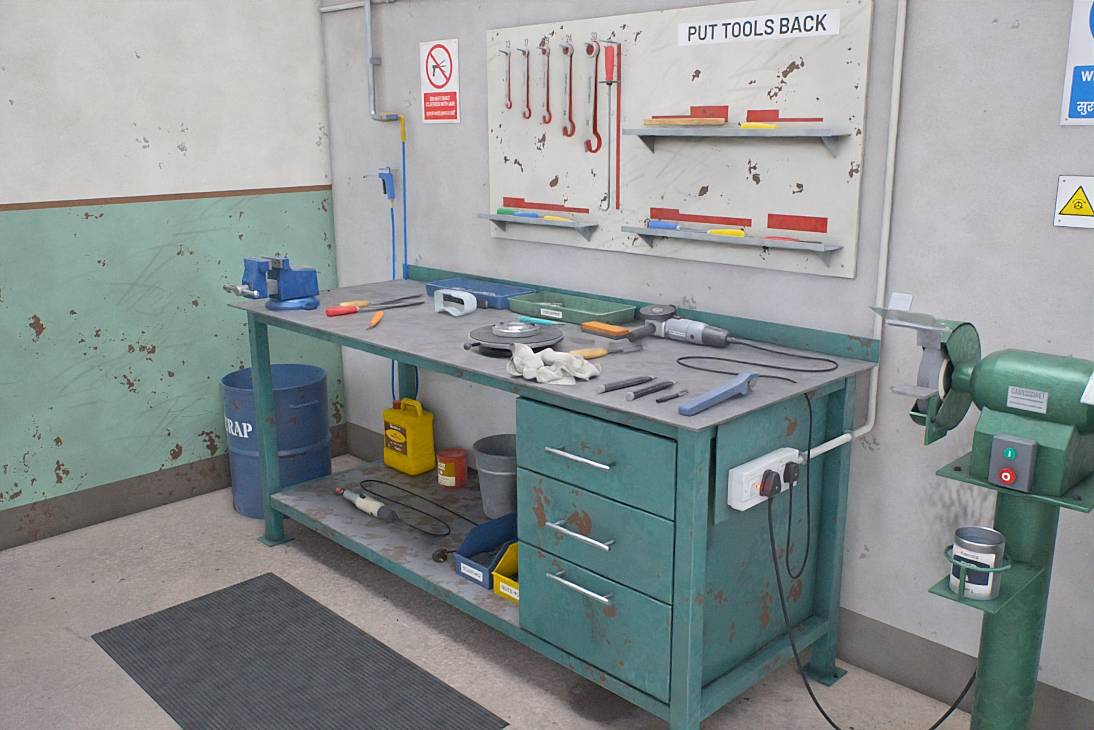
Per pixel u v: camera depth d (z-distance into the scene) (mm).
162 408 3778
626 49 2845
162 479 3827
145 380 3711
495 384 2427
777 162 2550
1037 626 1904
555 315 2955
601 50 2914
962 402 1993
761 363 2421
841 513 2503
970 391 1897
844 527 2529
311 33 3951
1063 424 1760
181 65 3603
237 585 3165
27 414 3430
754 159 2599
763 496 2122
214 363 3899
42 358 3434
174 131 3627
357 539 3074
